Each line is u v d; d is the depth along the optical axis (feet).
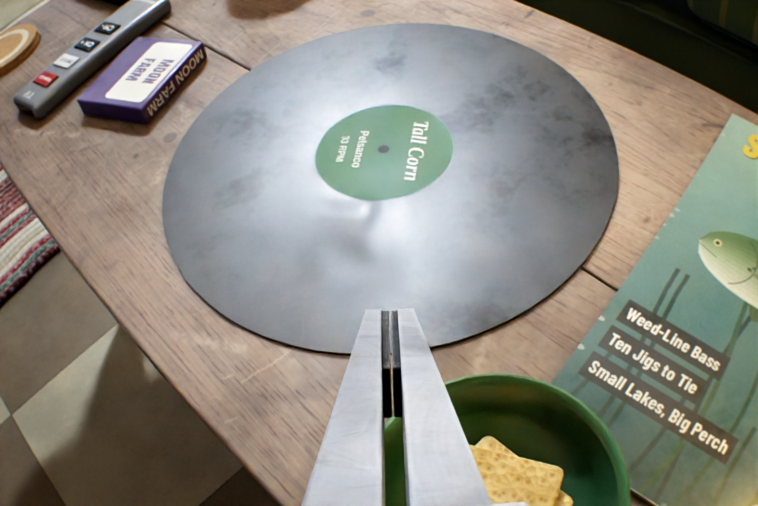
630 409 0.996
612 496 0.829
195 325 1.225
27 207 3.632
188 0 2.005
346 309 1.193
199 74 1.723
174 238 1.356
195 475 2.531
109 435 2.682
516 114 1.446
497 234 1.250
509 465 0.900
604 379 1.035
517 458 0.904
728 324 1.056
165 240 1.367
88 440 2.676
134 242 1.377
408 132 1.452
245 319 1.209
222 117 1.578
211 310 1.241
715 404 0.974
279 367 1.147
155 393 2.784
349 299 1.206
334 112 1.528
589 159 1.337
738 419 0.950
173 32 1.890
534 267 1.193
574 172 1.320
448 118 1.465
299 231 1.320
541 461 0.945
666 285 1.123
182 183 1.455
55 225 1.449
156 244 1.364
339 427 0.414
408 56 1.626
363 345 0.535
